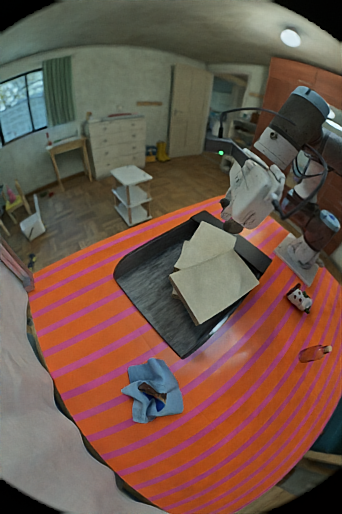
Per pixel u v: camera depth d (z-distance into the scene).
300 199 0.390
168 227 0.557
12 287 0.298
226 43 0.760
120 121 1.783
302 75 0.608
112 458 0.147
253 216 0.190
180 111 2.290
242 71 1.407
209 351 0.320
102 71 1.278
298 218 0.431
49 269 0.423
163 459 0.156
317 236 0.385
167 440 0.189
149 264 0.449
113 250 0.482
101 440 0.175
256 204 0.178
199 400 0.250
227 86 3.569
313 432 0.131
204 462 0.147
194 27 0.524
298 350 0.304
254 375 0.279
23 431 0.080
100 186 2.203
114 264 0.451
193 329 0.345
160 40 0.912
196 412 0.233
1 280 0.261
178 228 0.460
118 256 0.470
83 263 0.446
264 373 0.279
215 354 0.316
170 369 0.294
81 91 1.396
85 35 0.519
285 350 0.309
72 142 1.643
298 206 0.119
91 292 0.393
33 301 0.355
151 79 1.718
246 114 1.975
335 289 0.424
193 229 0.529
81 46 0.757
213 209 0.645
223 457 0.151
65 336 0.315
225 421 0.214
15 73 0.567
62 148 1.645
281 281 0.443
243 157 0.208
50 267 0.428
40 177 2.019
